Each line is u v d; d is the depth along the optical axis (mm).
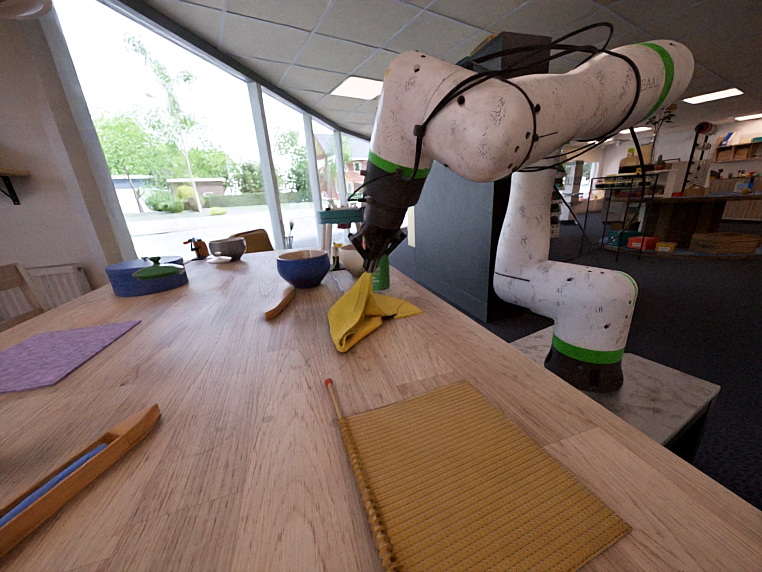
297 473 273
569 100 331
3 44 1303
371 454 283
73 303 832
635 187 3453
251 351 503
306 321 613
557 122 325
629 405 568
